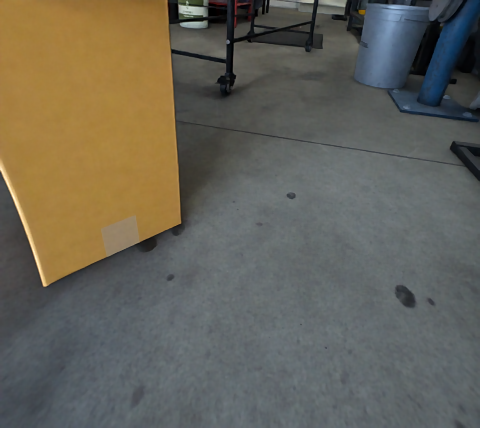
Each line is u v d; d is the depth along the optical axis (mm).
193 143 832
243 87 1325
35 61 320
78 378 353
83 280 443
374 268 500
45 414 339
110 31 351
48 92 337
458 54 1157
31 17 306
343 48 2451
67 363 364
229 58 1170
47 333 389
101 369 357
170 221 534
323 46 2467
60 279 444
